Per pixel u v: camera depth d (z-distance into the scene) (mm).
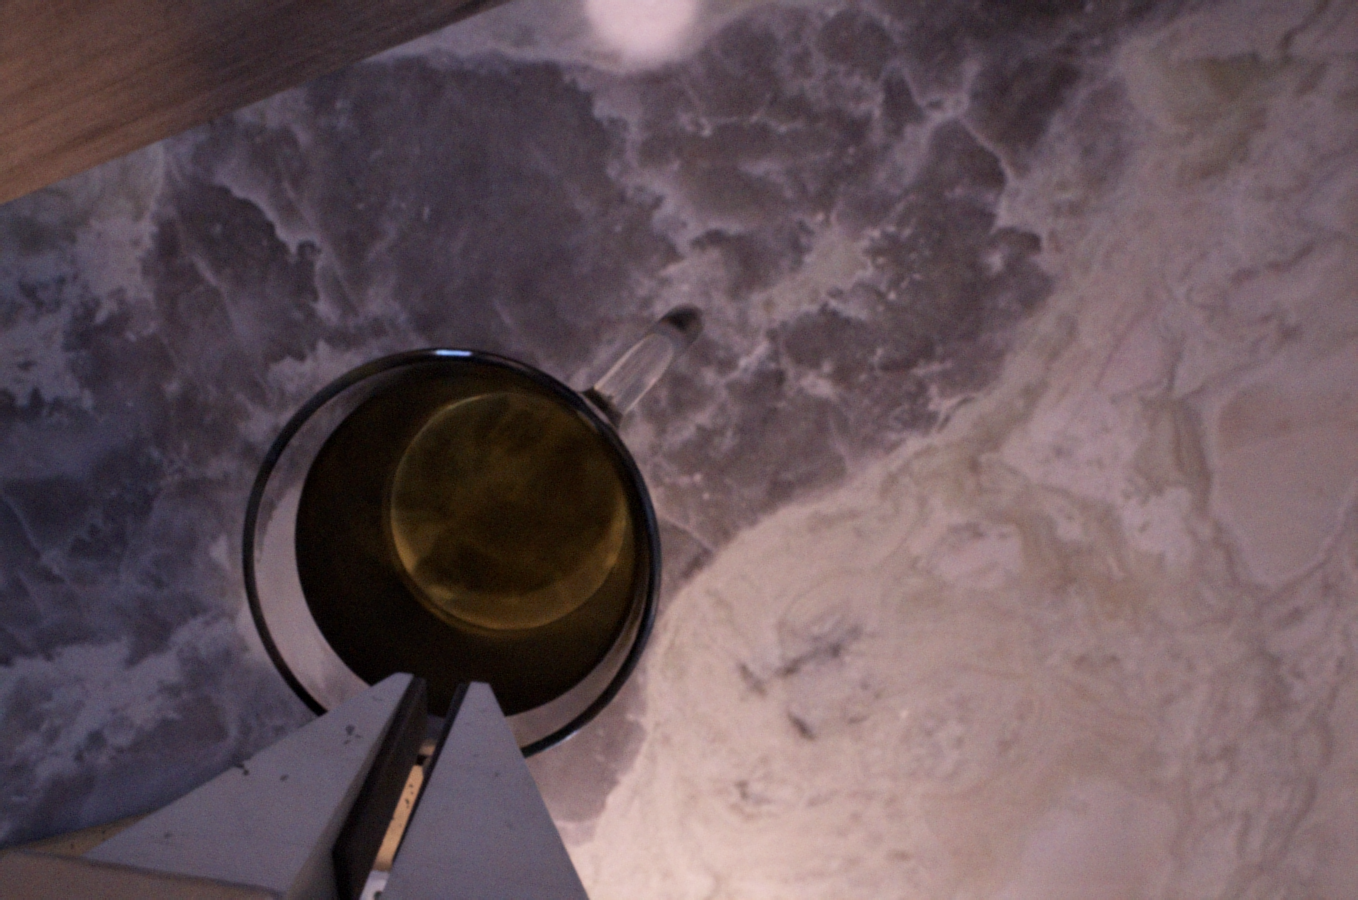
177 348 251
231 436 253
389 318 243
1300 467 222
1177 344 221
